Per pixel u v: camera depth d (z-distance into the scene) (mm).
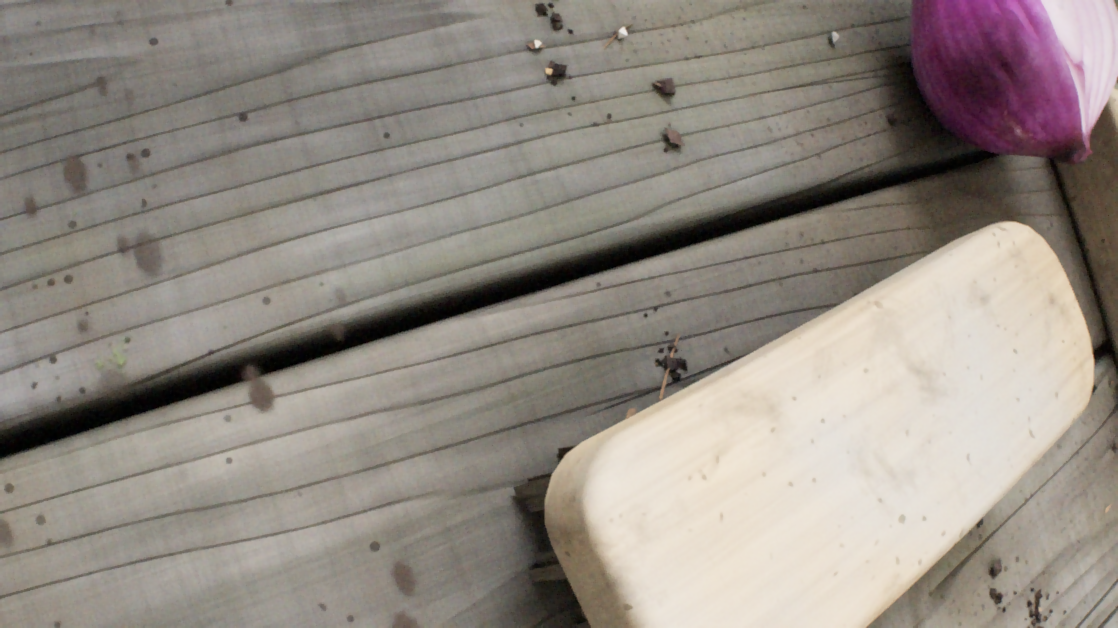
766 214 226
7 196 133
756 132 217
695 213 201
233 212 152
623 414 178
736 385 138
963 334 167
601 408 176
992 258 179
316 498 146
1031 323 180
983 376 167
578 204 186
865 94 243
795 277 210
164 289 143
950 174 254
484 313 171
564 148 189
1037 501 234
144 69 151
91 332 135
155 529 132
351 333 165
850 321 154
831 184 227
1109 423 263
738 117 216
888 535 144
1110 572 245
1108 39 226
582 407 174
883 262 227
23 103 138
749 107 219
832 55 241
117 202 143
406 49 177
